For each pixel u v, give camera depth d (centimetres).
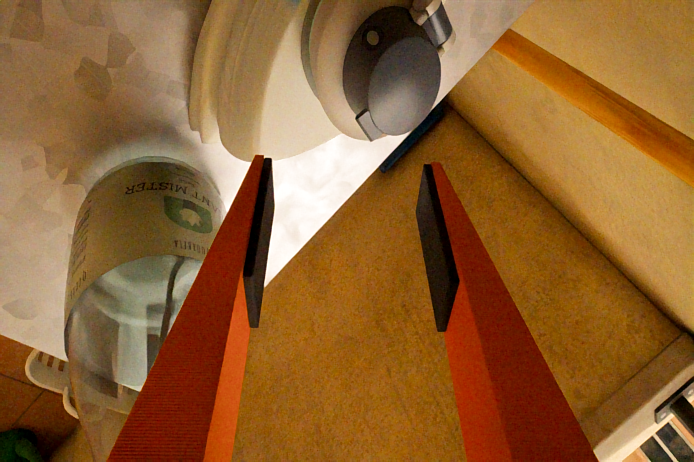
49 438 146.0
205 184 23.6
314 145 18.0
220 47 19.5
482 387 6.8
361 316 97.9
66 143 21.2
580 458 5.7
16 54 18.6
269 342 111.4
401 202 105.9
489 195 92.2
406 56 12.9
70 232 23.5
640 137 32.4
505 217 87.7
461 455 73.1
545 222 82.4
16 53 18.6
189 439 5.6
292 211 28.7
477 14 26.7
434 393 80.5
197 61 20.9
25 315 24.9
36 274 23.9
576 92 37.1
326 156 27.5
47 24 18.5
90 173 22.3
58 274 24.4
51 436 145.9
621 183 53.7
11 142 20.2
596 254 74.6
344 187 29.4
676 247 50.8
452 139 105.2
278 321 112.8
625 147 48.1
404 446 79.4
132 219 19.1
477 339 7.0
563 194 74.6
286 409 98.8
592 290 72.5
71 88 20.1
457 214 9.1
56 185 22.0
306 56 15.7
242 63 17.2
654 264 58.7
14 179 21.0
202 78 20.1
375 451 82.2
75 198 22.7
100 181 21.7
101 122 21.3
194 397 6.0
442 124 109.3
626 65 39.7
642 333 65.8
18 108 19.6
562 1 42.8
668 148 30.6
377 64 12.8
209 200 22.8
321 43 13.8
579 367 68.7
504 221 87.5
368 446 83.5
